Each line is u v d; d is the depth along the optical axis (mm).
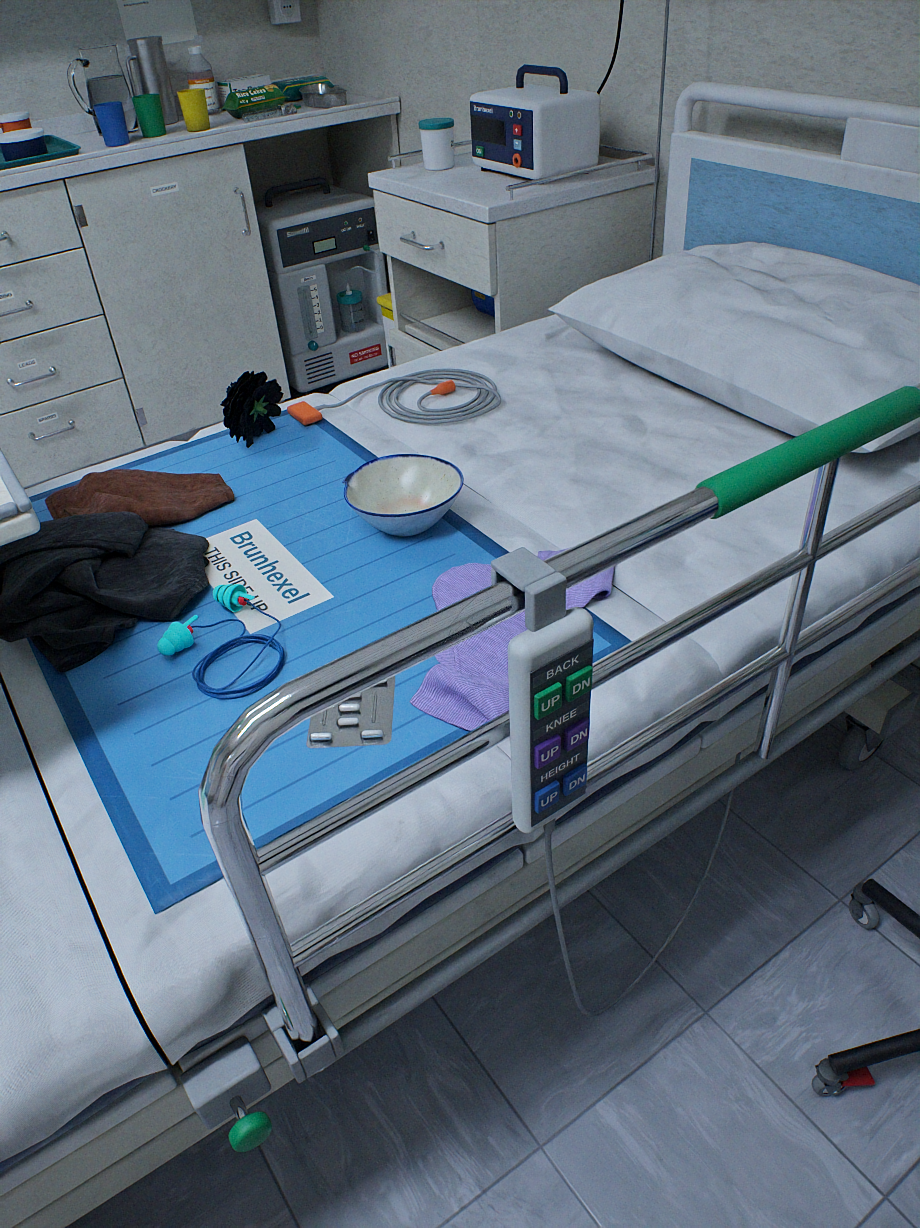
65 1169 670
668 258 1367
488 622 547
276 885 676
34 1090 585
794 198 1444
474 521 1058
